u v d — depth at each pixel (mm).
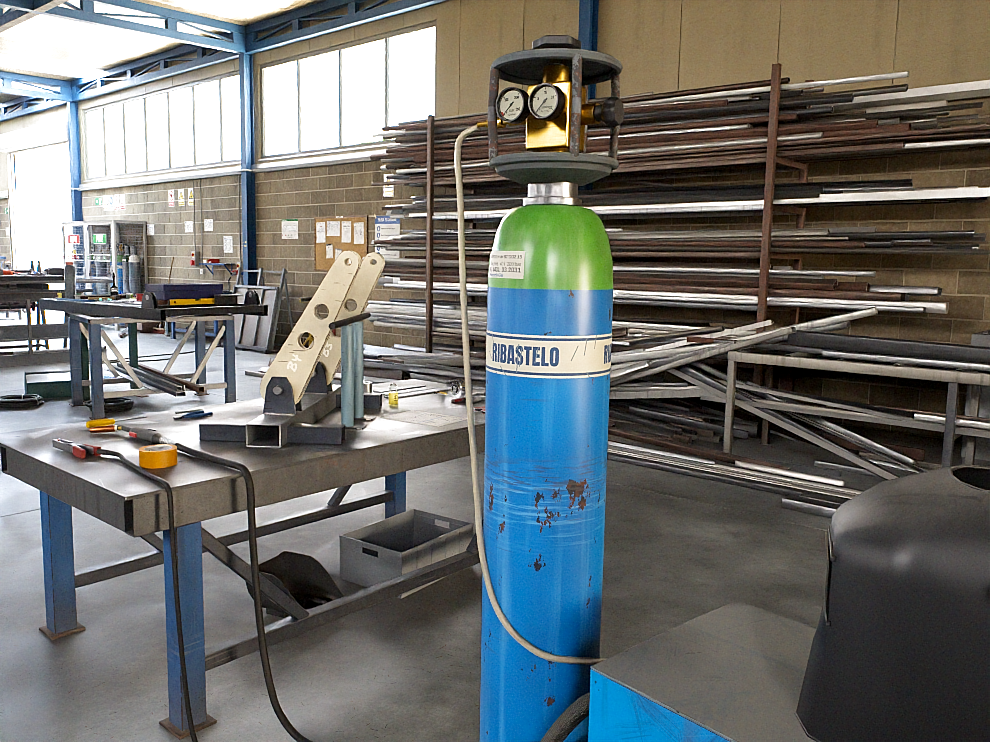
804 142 6436
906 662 823
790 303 6618
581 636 1317
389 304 10053
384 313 10072
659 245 7363
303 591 3333
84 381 7631
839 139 6255
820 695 915
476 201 8966
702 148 7026
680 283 7266
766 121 6638
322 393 3364
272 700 2408
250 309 7498
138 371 7751
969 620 798
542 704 1311
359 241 11446
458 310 9270
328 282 2868
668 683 1046
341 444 2809
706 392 6226
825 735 912
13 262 19767
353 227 11509
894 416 5313
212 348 7541
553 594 1289
